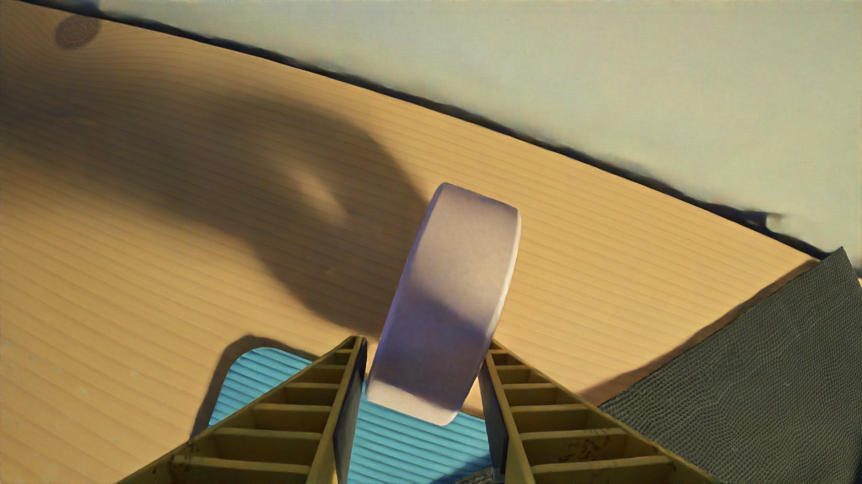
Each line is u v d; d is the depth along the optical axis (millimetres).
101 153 178
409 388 113
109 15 241
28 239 165
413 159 191
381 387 115
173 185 178
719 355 179
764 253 196
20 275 161
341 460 90
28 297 159
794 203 211
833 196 193
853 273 198
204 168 181
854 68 127
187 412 156
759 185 210
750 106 165
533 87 204
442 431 160
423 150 192
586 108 205
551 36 171
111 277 165
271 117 190
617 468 77
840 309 191
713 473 161
